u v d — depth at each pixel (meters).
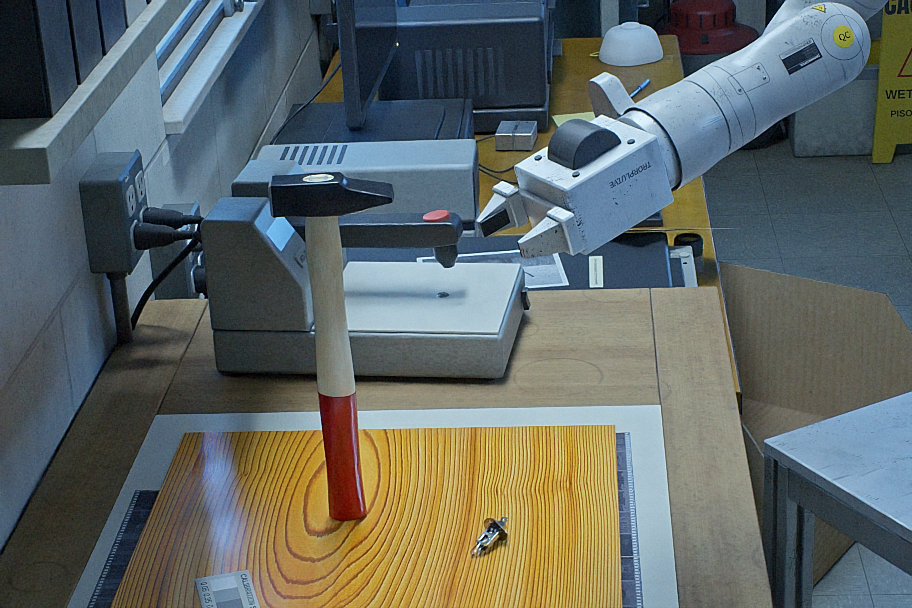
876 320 3.608
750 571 1.545
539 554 1.586
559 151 1.433
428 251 2.409
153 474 1.756
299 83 3.386
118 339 2.036
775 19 1.564
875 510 1.857
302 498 1.697
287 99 3.249
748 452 3.140
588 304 2.072
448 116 2.910
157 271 2.227
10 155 0.885
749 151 5.301
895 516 1.838
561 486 1.693
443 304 1.945
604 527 1.622
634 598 1.517
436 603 1.523
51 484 1.747
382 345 1.896
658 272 2.305
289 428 1.830
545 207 1.432
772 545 2.036
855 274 4.439
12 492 1.685
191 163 2.463
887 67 5.087
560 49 3.346
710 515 1.632
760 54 1.484
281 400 1.888
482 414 1.837
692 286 2.315
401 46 3.074
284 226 1.918
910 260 4.501
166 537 1.644
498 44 3.063
